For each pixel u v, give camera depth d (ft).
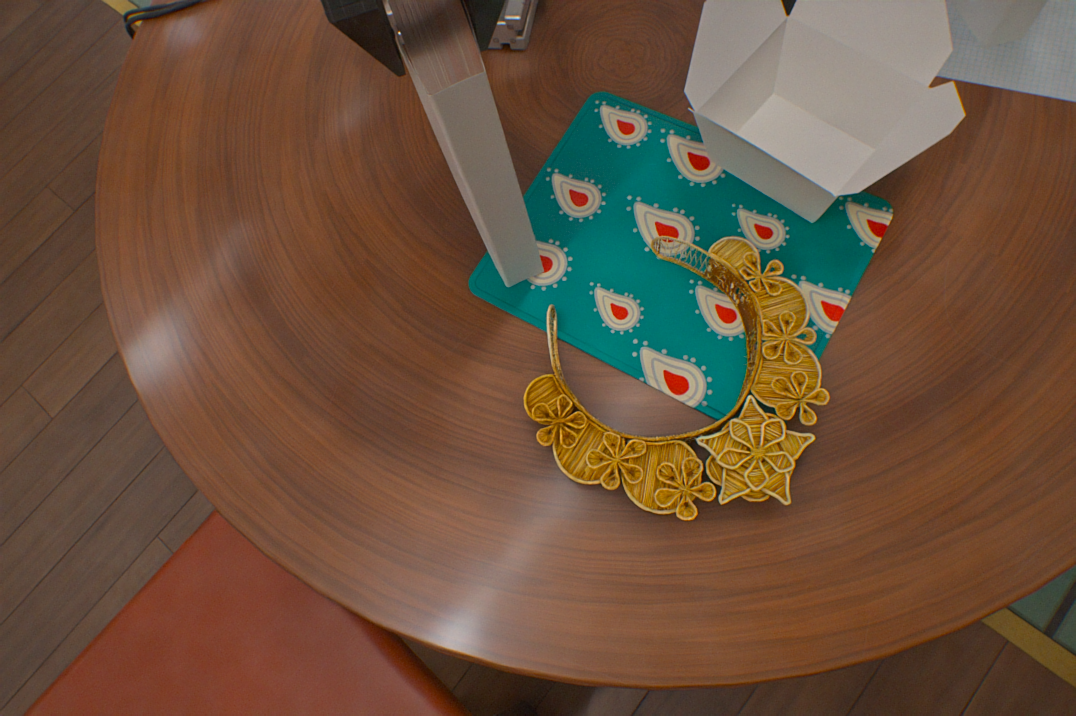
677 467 1.661
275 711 2.576
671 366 1.835
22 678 4.370
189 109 2.398
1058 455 1.632
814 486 1.691
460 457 1.847
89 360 5.073
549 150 2.123
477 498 1.804
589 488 1.770
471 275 2.014
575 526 1.744
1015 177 1.872
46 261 5.434
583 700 3.855
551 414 1.737
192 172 2.304
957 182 1.892
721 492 1.615
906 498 1.651
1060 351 1.708
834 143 1.982
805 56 1.934
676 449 1.676
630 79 2.164
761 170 1.837
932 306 1.791
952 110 1.602
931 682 3.638
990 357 1.728
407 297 2.029
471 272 2.024
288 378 2.000
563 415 1.732
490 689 3.944
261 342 2.052
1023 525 1.595
